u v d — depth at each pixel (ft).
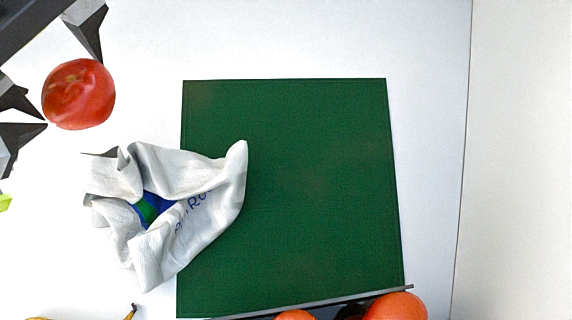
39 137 2.594
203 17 2.831
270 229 2.476
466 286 2.247
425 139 2.650
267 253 2.441
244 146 2.372
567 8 1.698
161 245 2.246
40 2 1.260
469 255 2.287
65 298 2.356
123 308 2.353
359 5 2.884
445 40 2.833
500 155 2.134
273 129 2.631
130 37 2.782
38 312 2.331
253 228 2.475
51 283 2.375
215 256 2.430
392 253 2.457
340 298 1.842
